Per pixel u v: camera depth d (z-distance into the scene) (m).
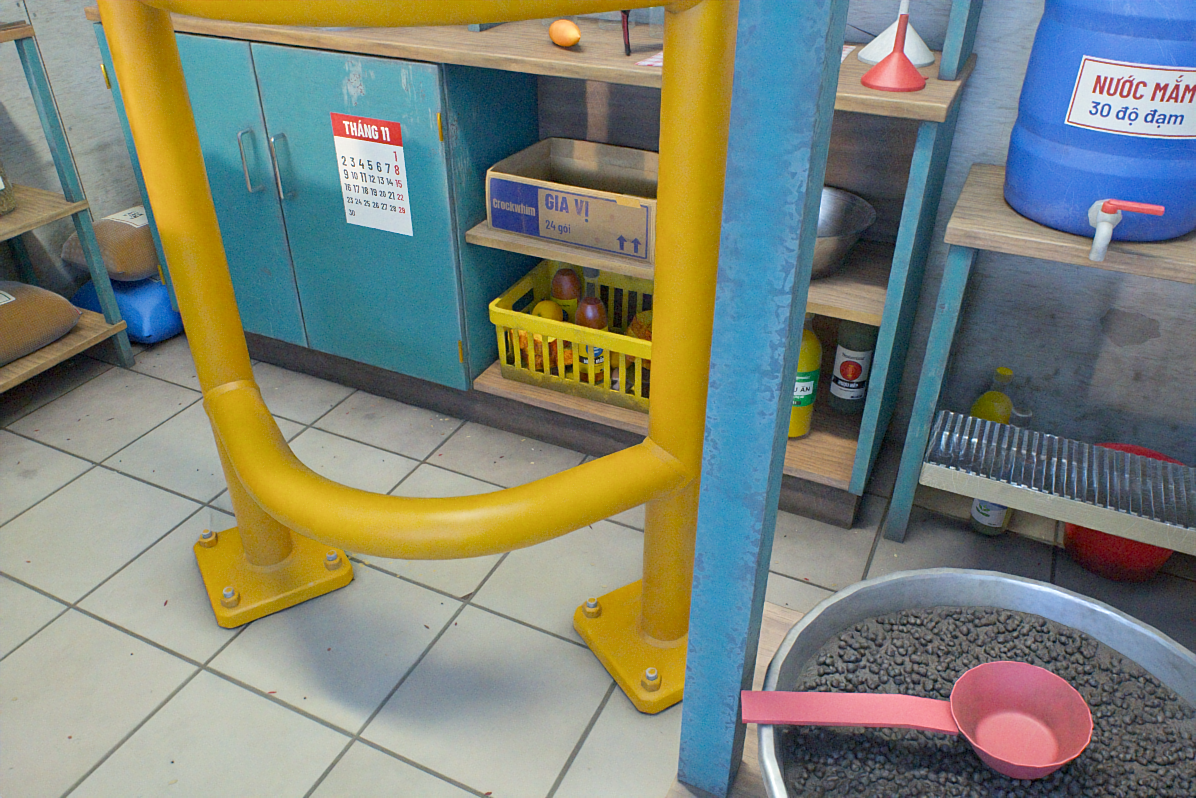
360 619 1.519
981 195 1.456
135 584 1.588
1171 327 1.598
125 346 2.182
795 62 0.278
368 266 1.867
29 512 1.751
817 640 0.458
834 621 0.466
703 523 0.387
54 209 1.946
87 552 1.657
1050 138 1.285
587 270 1.783
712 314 1.143
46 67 2.163
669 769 1.281
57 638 1.484
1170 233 1.282
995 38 1.499
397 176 1.718
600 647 1.428
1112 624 0.459
